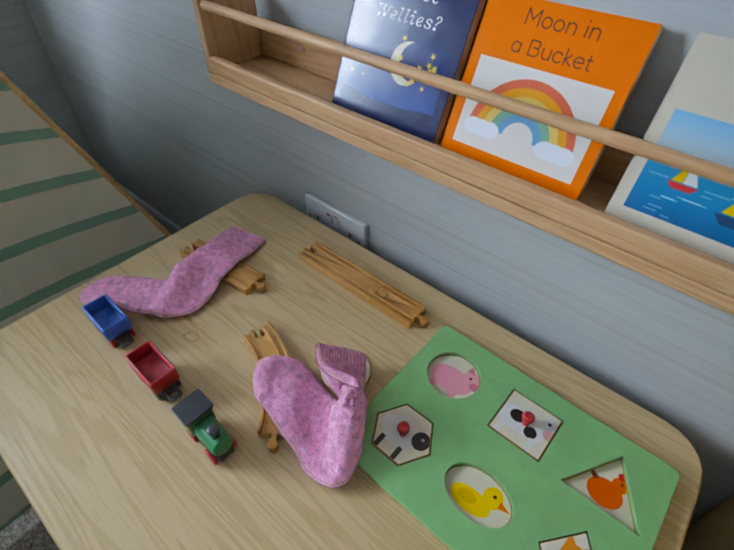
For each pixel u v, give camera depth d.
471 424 0.519
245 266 0.697
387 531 0.450
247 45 0.665
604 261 0.520
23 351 0.595
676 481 0.477
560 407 0.536
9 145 0.733
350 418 0.477
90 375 0.571
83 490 0.474
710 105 0.354
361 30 0.520
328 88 0.613
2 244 0.760
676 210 0.382
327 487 0.479
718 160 0.359
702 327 0.487
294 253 0.735
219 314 0.643
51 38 1.243
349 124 0.519
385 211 0.722
